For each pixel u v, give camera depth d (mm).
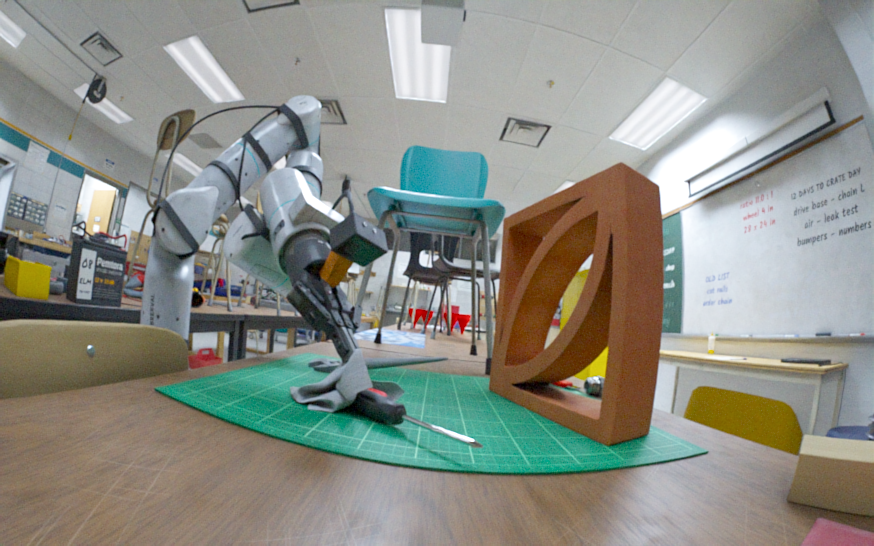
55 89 1489
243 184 593
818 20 580
